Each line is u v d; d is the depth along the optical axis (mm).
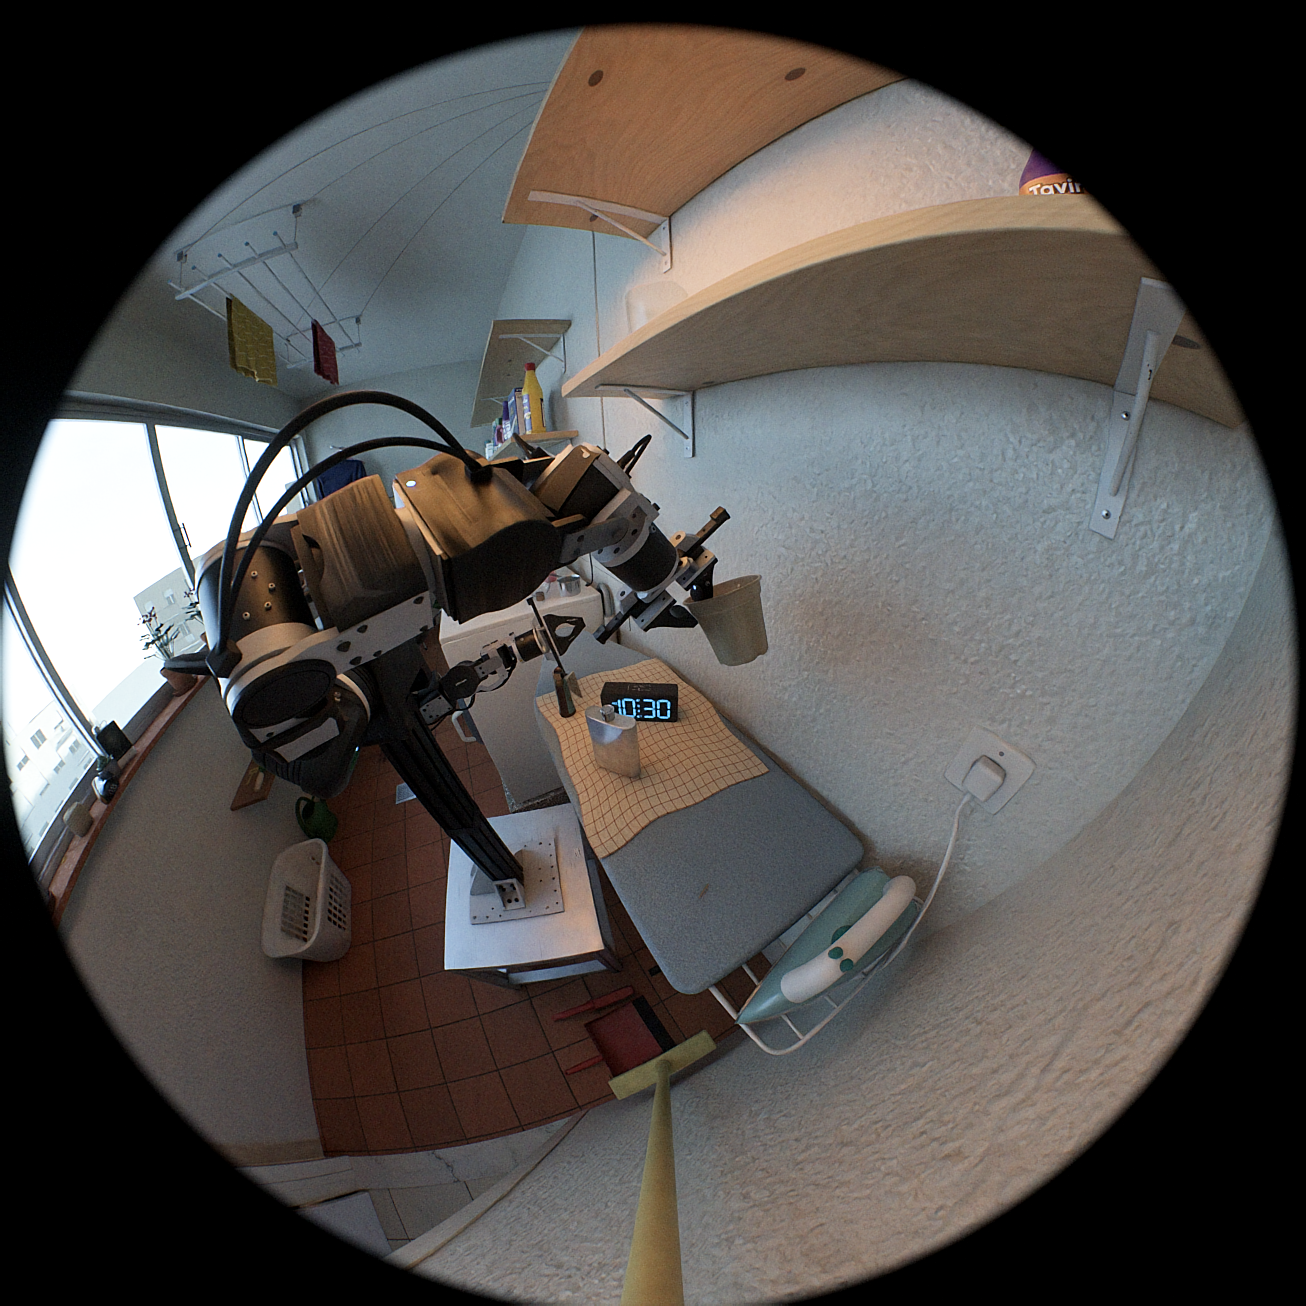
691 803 511
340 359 1242
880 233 60
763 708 595
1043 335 64
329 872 891
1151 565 80
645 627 319
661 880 408
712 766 572
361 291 707
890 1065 135
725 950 323
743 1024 255
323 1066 370
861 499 312
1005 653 221
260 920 587
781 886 386
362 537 114
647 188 208
